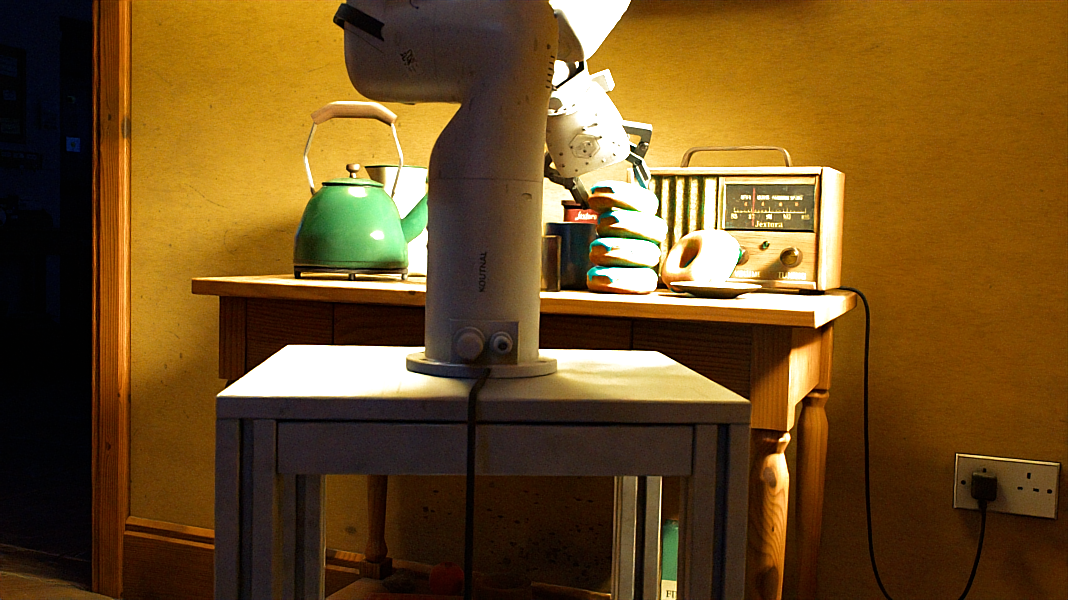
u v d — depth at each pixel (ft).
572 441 2.342
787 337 4.017
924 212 5.335
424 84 2.714
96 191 7.367
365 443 2.299
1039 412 5.176
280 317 4.926
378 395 2.310
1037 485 5.168
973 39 5.210
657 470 2.365
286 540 3.203
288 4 6.740
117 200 7.265
